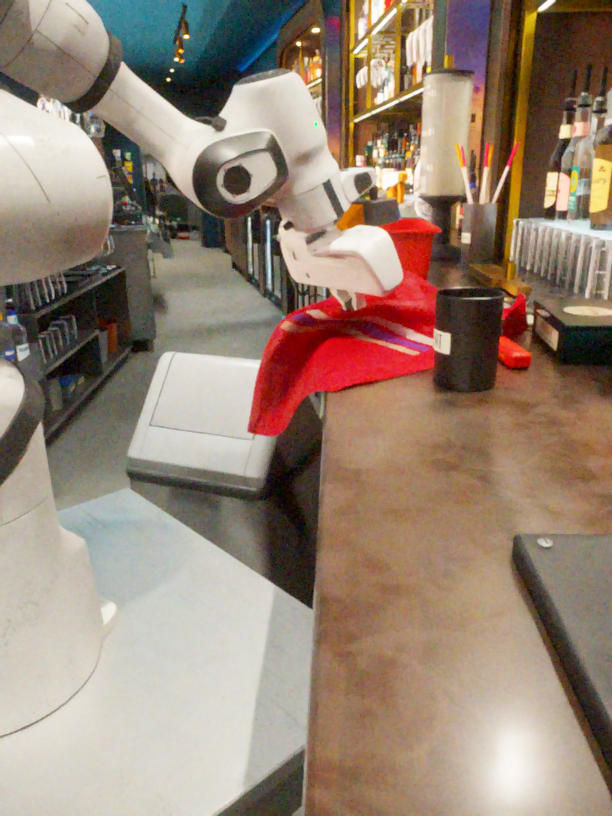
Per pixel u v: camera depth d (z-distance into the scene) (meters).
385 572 0.384
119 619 0.539
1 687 0.425
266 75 0.717
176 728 0.431
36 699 0.438
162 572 0.602
